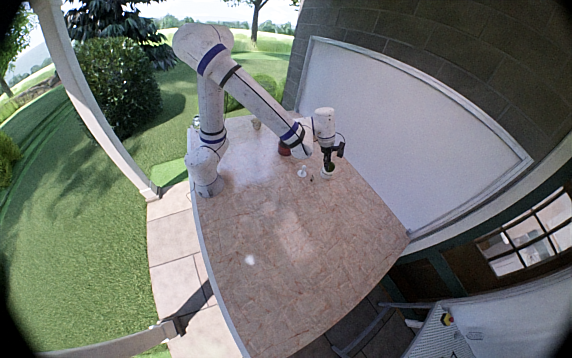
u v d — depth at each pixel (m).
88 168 1.291
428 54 0.543
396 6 0.537
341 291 0.617
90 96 0.485
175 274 1.026
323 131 0.687
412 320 0.937
